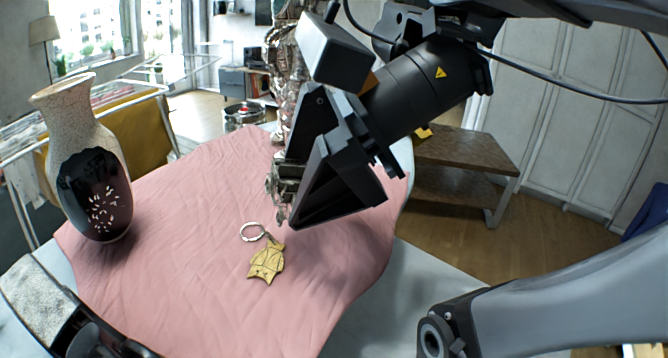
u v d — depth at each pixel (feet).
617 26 3.573
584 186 5.622
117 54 8.965
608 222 5.519
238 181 1.380
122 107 2.254
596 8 0.253
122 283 0.779
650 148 4.134
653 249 0.196
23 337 0.469
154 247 0.944
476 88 0.680
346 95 0.729
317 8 1.204
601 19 0.289
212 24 11.709
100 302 0.696
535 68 5.194
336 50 0.457
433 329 0.662
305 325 0.765
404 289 1.270
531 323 0.395
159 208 1.150
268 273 0.908
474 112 8.168
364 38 8.857
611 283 0.252
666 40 2.832
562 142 5.571
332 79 0.491
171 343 0.652
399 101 0.680
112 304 0.705
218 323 0.740
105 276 0.789
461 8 0.575
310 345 0.709
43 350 0.475
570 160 5.615
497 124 6.334
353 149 0.600
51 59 6.440
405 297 1.230
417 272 1.361
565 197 6.013
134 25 8.754
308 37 0.583
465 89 0.676
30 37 4.552
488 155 5.283
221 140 1.746
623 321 0.220
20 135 1.758
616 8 0.212
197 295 0.811
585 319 0.286
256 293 0.851
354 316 1.138
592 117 4.872
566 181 5.876
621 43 3.669
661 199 3.613
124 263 0.854
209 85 13.543
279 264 0.944
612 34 3.741
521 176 6.506
